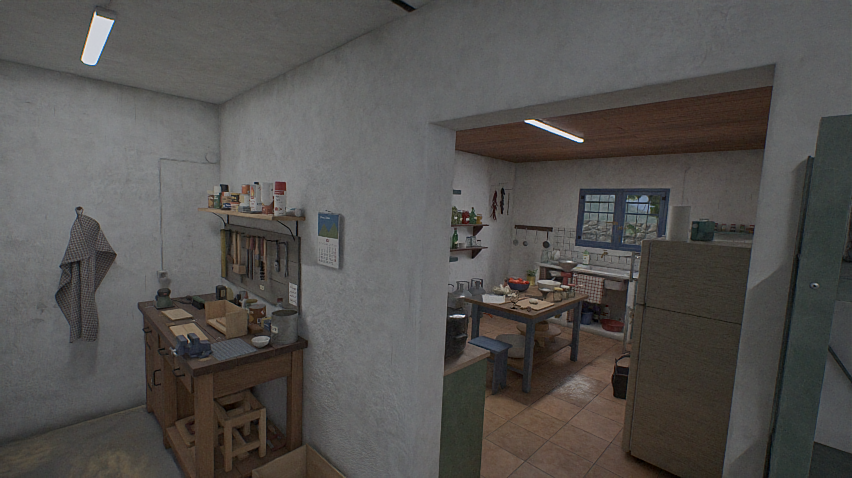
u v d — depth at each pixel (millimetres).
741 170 4426
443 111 1393
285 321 2109
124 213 2746
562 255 5995
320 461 2058
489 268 6270
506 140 4448
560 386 3564
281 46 1885
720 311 2168
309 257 2149
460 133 4151
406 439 1614
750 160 4366
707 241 2452
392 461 1687
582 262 5763
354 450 1901
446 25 1368
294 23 1634
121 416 2782
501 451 2569
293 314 2244
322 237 1993
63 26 1764
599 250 5599
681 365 2313
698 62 852
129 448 2437
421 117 1475
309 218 2132
